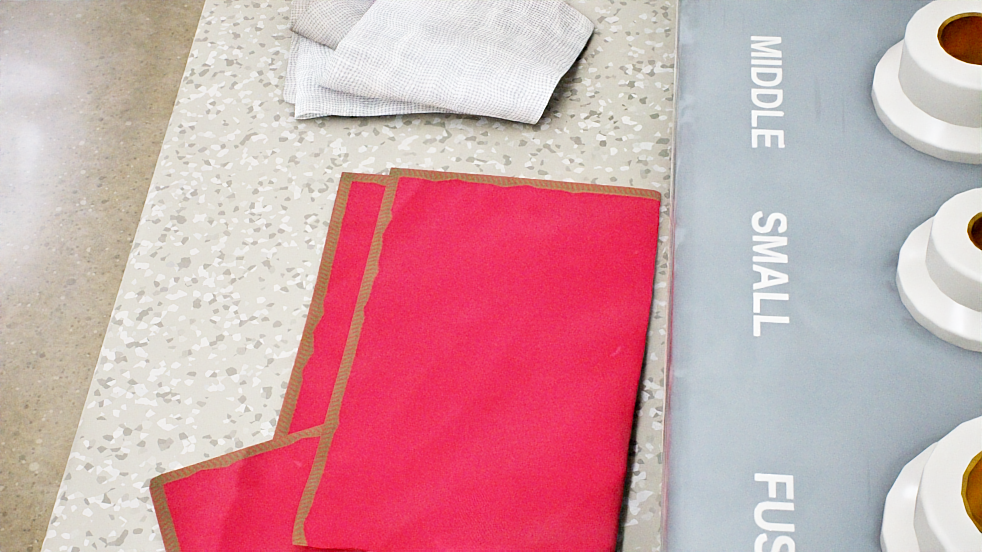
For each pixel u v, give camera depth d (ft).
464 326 1.659
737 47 1.617
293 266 1.736
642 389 1.621
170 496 1.556
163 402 1.632
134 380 1.651
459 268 1.713
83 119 6.215
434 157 1.828
